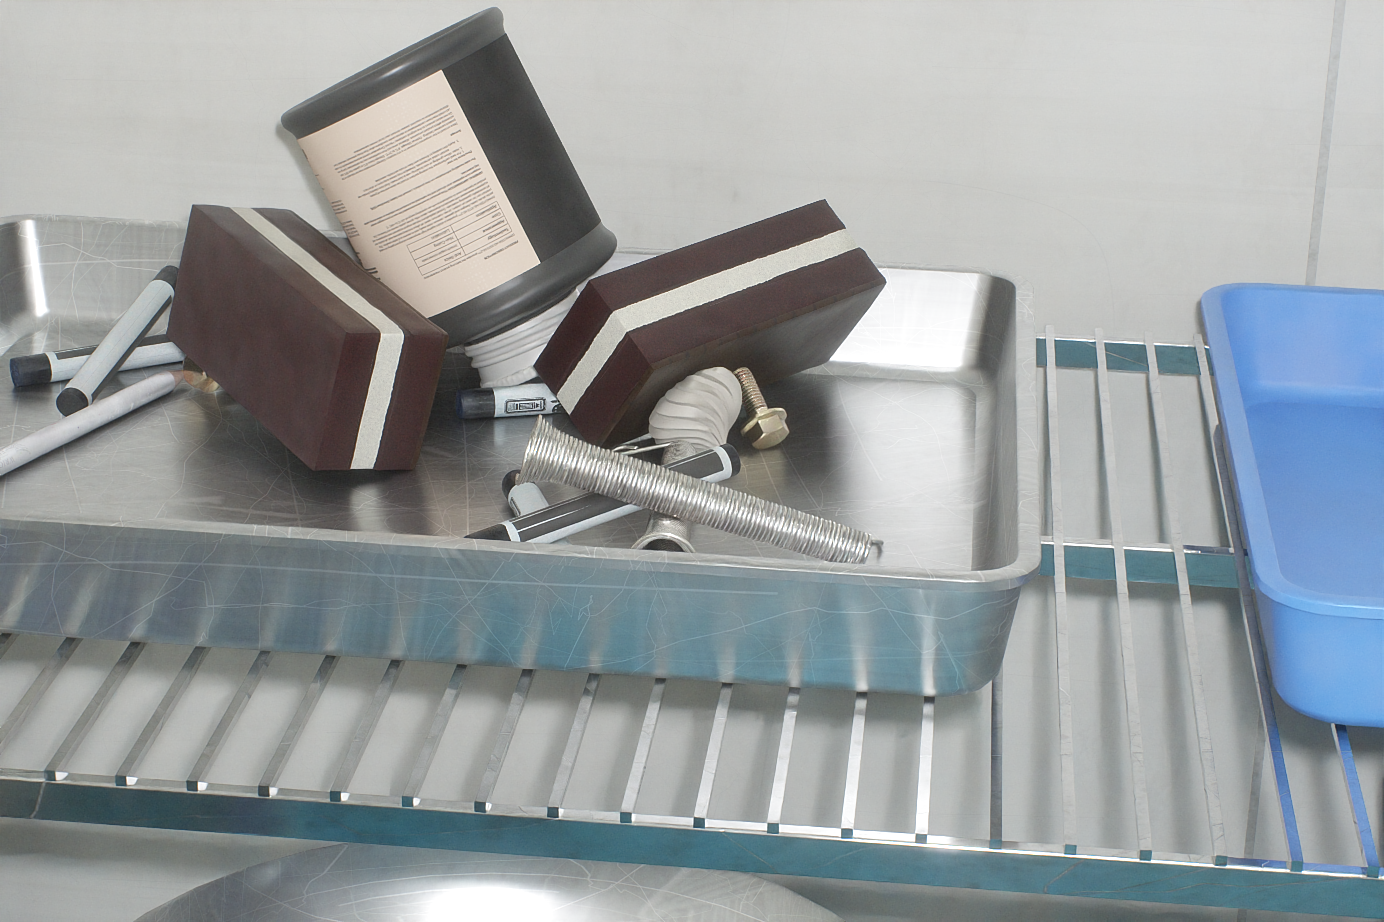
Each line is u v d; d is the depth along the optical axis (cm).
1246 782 130.2
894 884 133.7
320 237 107.2
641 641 87.1
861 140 121.8
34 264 115.9
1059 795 131.3
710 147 122.5
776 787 81.9
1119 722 129.8
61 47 123.8
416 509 99.2
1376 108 119.2
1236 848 131.4
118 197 125.9
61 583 88.2
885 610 85.7
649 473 93.6
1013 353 105.2
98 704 85.5
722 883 123.1
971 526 99.3
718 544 97.1
